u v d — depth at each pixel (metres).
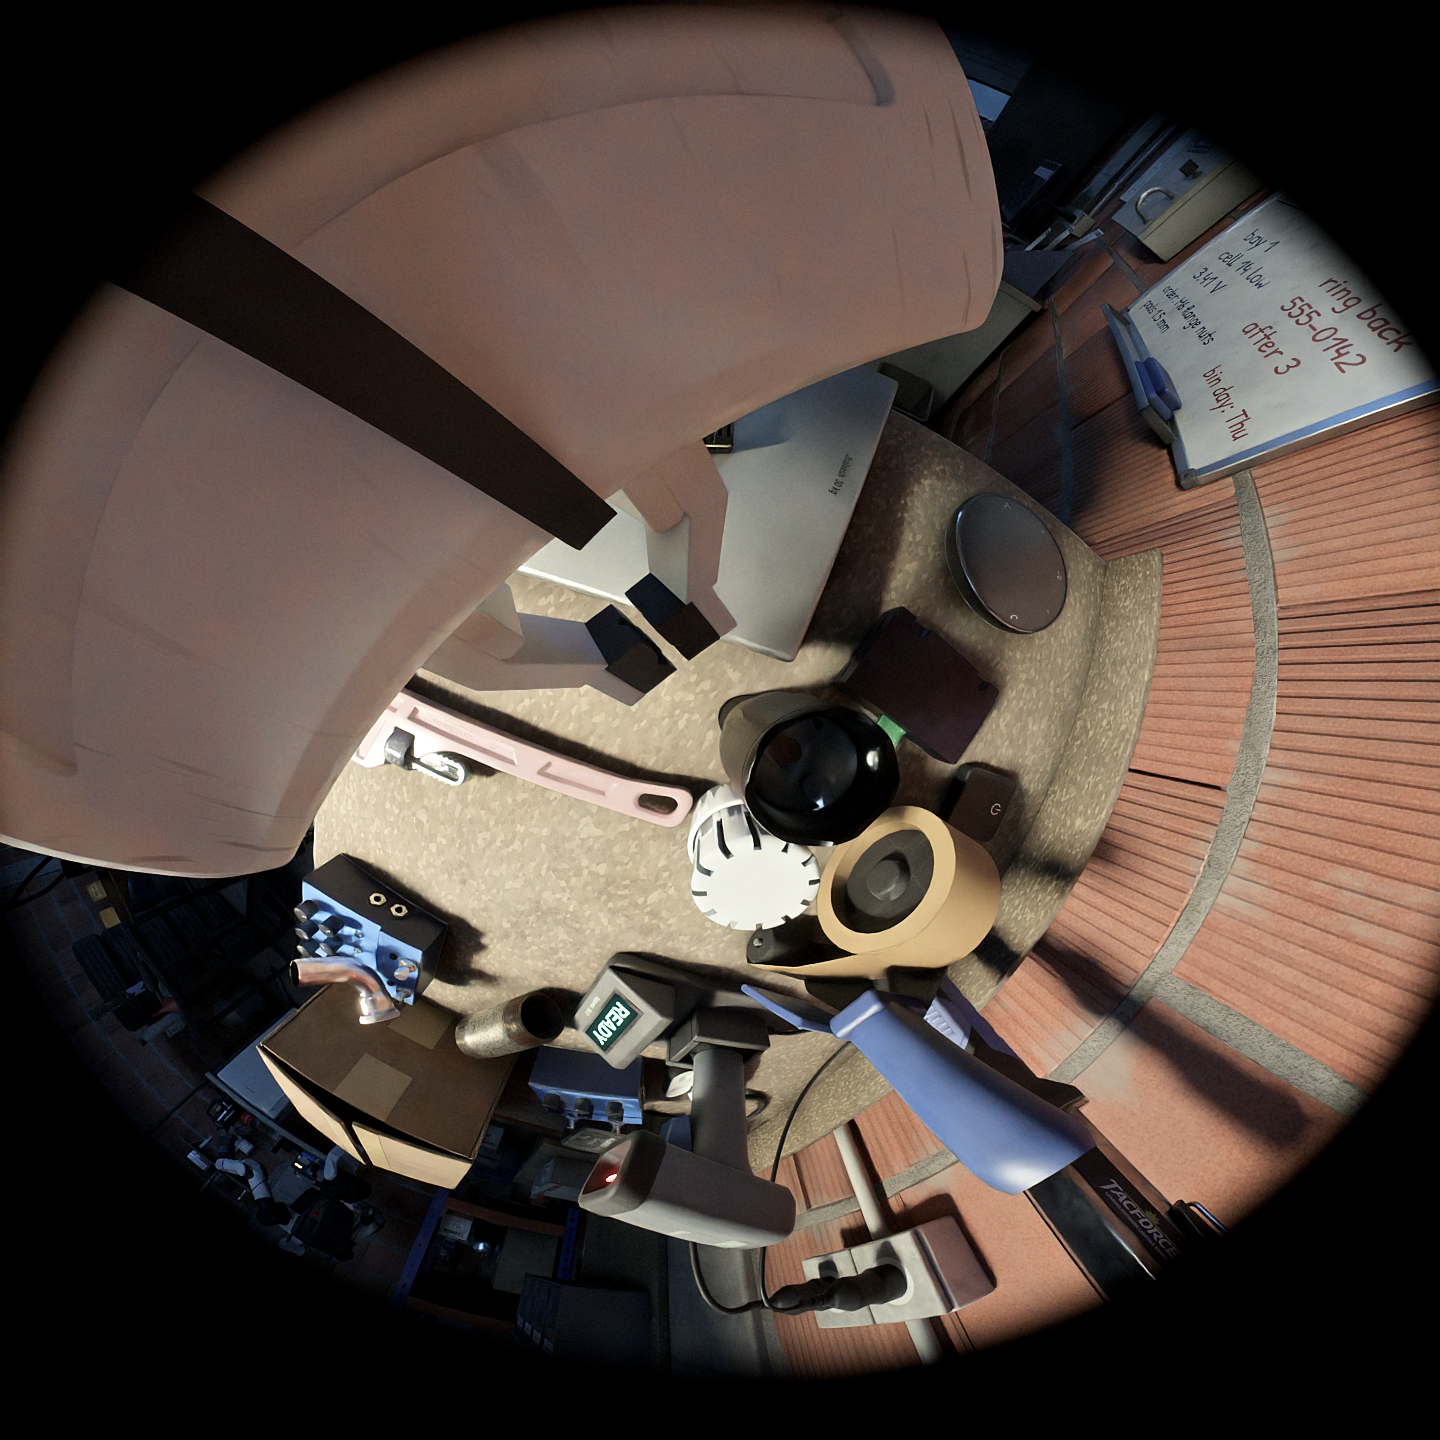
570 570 0.153
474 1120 0.097
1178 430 0.159
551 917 0.196
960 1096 0.051
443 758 0.170
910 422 0.218
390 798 0.182
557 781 0.179
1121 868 0.166
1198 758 0.142
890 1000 0.112
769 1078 0.219
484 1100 0.119
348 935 0.138
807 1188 0.125
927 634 0.197
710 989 0.194
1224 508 0.134
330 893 0.139
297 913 0.115
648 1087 0.206
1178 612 0.185
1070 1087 0.057
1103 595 0.241
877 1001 0.110
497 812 0.192
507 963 0.192
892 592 0.217
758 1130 0.216
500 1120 0.467
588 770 0.183
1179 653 0.180
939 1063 0.068
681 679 0.203
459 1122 0.089
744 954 0.212
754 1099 0.209
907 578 0.218
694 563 0.056
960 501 0.223
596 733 0.199
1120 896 0.154
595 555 0.154
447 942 0.186
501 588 0.053
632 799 0.185
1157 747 0.180
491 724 0.191
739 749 0.077
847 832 0.070
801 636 0.166
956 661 0.199
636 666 0.068
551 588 0.194
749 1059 0.168
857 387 0.167
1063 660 0.237
